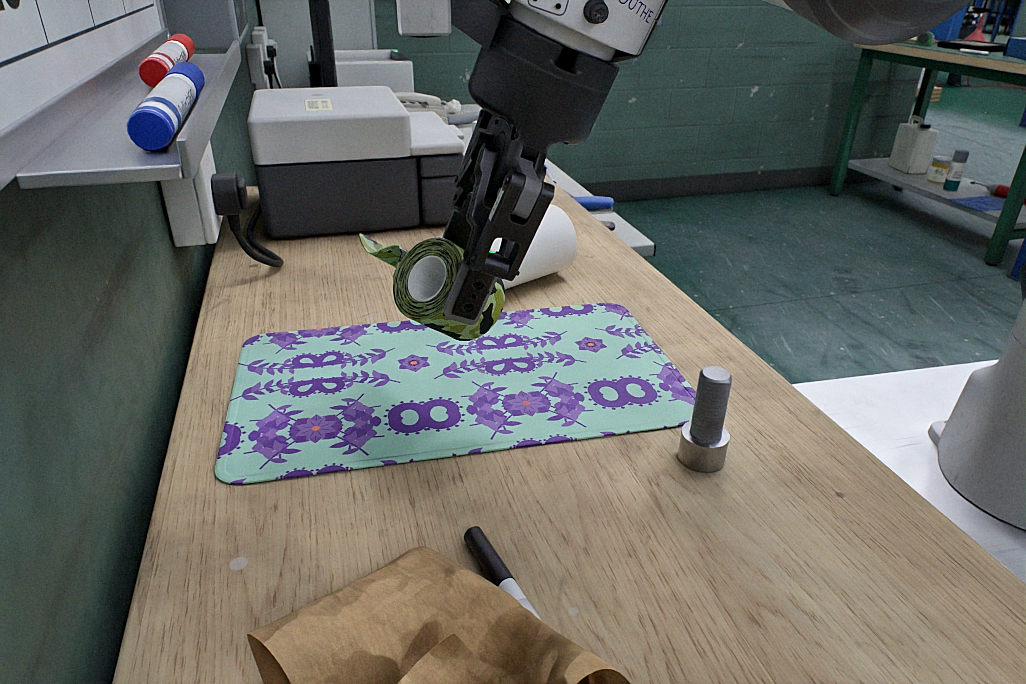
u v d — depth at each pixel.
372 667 0.299
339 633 0.295
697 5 3.542
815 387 0.761
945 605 0.353
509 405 0.501
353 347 0.571
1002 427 0.579
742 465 0.448
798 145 4.099
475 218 0.391
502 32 0.359
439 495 0.419
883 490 0.429
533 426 0.479
